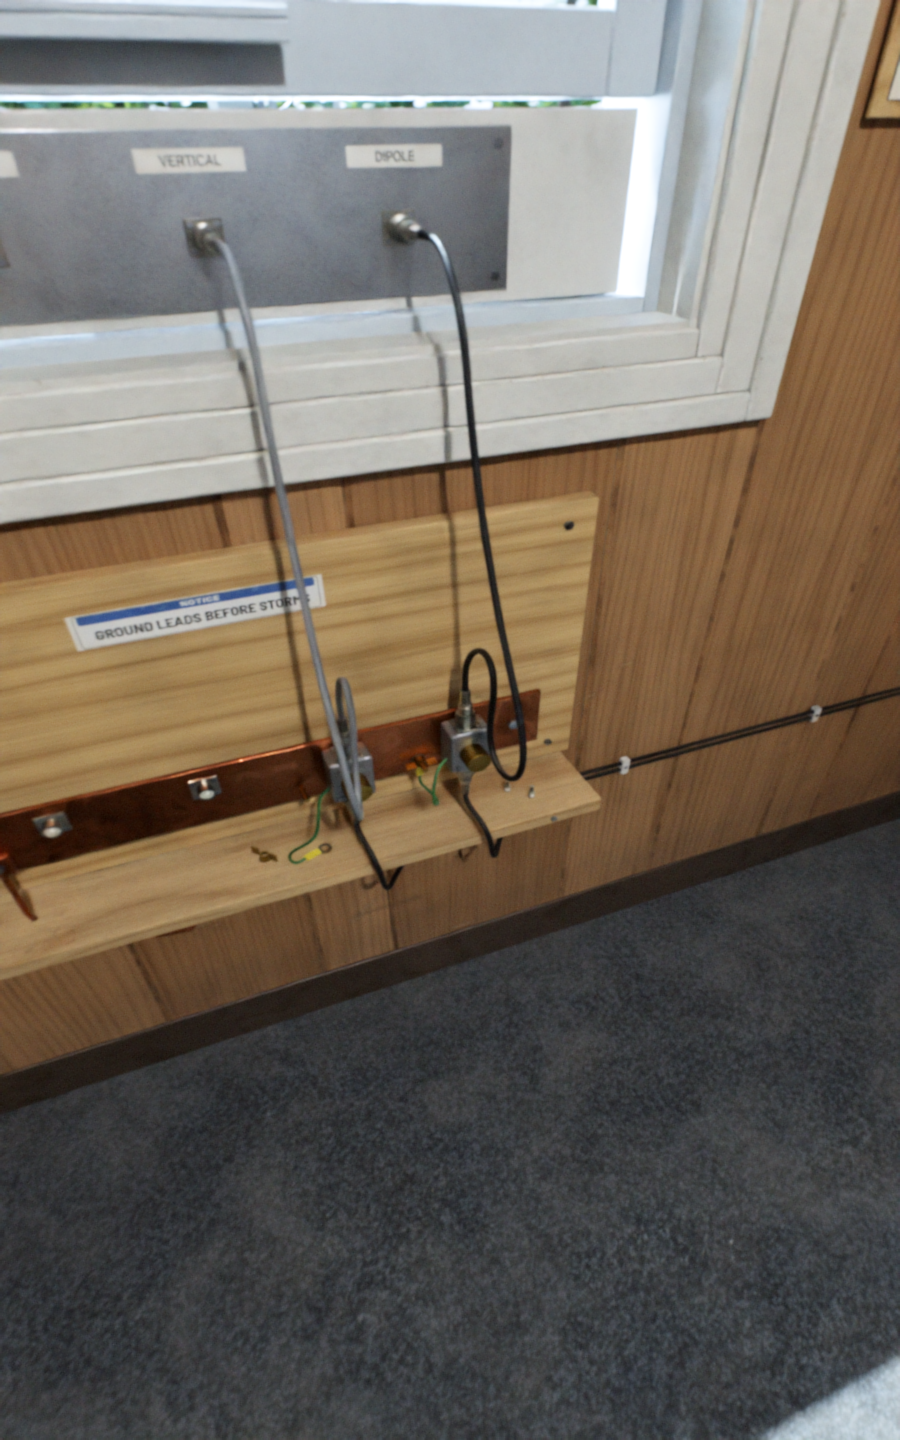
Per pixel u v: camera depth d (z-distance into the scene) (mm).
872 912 1290
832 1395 800
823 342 737
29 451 543
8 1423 788
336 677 756
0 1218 938
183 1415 792
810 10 544
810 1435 776
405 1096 1051
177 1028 1055
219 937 973
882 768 1321
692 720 1041
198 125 523
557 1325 849
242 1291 876
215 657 693
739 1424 783
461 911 1133
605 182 637
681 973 1200
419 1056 1096
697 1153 990
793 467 822
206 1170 979
